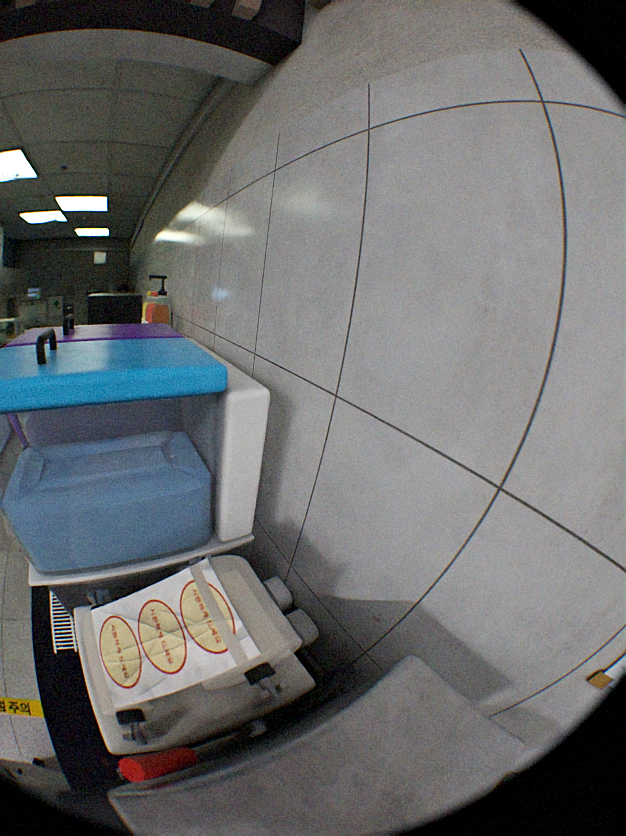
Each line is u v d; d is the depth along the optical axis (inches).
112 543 13.71
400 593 11.17
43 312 164.49
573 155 2.49
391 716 3.83
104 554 13.66
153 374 11.61
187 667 6.79
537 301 5.87
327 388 15.95
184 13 7.13
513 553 6.46
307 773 2.27
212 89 29.10
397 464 11.90
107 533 13.32
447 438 9.61
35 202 73.48
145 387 11.55
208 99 30.71
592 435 4.30
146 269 86.78
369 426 13.37
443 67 4.83
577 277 4.30
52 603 19.22
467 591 7.89
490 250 7.05
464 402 8.90
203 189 32.68
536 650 3.72
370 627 12.71
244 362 25.11
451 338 9.19
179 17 7.56
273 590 20.86
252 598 9.72
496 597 6.57
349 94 10.14
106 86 23.46
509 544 6.70
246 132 21.13
